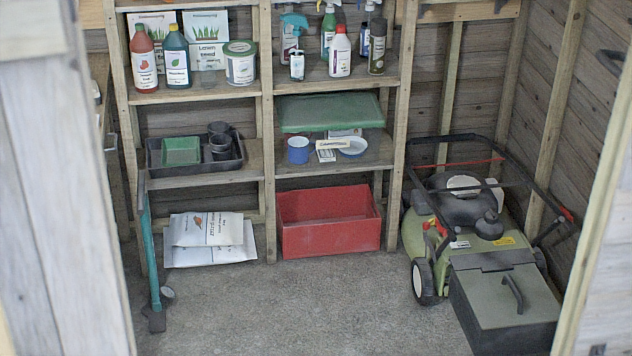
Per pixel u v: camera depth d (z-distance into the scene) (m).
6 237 1.150
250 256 3.224
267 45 2.689
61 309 1.253
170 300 2.960
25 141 1.078
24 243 1.165
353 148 3.111
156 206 3.382
